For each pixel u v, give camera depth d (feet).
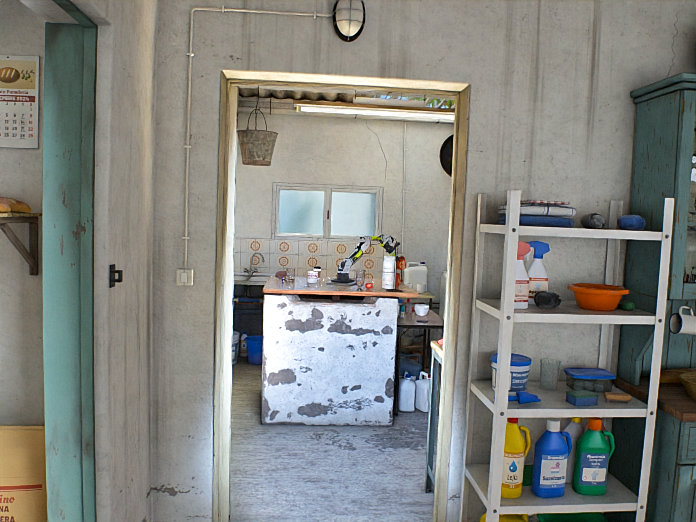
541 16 7.461
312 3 7.212
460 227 7.645
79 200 5.579
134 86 6.288
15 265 7.174
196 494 7.602
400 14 7.312
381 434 13.194
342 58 7.295
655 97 7.180
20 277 7.191
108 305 5.720
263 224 20.111
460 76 7.437
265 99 19.411
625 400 6.852
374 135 20.174
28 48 6.974
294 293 13.502
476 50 7.426
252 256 19.819
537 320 6.505
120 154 5.921
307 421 13.584
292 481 10.655
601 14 7.523
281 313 13.329
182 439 7.527
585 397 6.750
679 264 6.783
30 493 6.389
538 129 7.582
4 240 7.136
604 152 7.681
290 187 20.067
